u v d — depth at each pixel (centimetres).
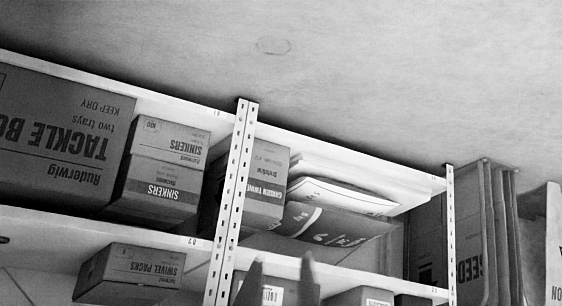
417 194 302.2
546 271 315.3
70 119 226.4
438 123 282.0
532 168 317.0
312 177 274.4
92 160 225.0
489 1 217.0
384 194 299.7
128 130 235.5
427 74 251.6
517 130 287.2
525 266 333.3
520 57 242.9
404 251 325.1
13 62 222.9
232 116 258.1
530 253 341.0
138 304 237.3
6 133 214.6
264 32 229.7
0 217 204.3
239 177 249.2
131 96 240.8
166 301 261.8
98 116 231.7
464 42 235.2
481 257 294.1
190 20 224.0
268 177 262.9
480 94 263.4
